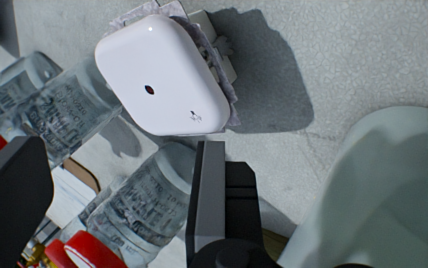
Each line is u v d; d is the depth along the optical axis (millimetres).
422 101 137
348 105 160
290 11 148
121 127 289
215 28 176
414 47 126
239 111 202
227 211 72
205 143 89
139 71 163
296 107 178
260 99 188
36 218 90
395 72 137
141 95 175
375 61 139
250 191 78
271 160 212
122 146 308
